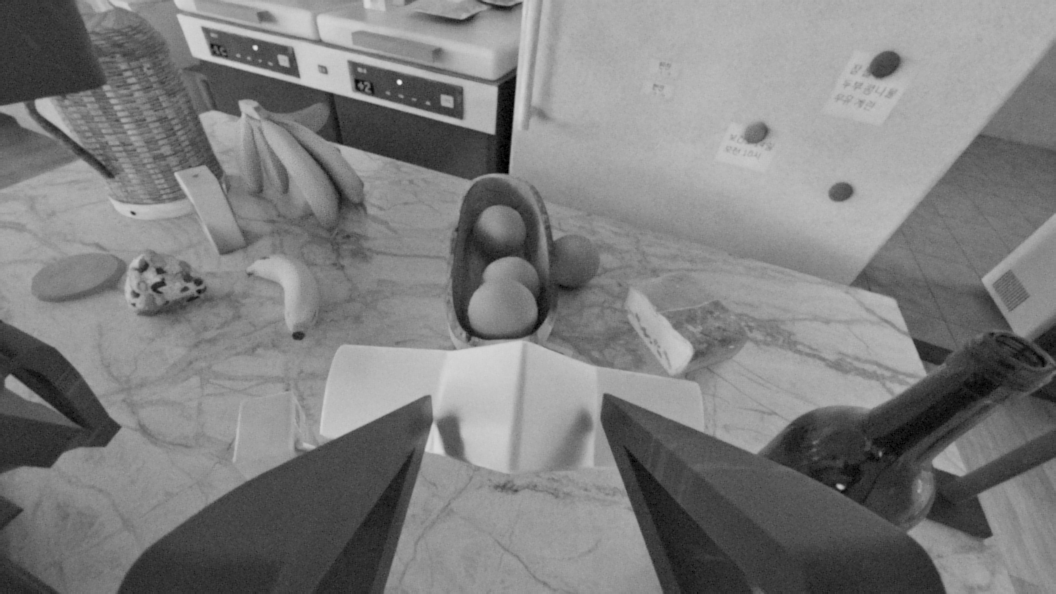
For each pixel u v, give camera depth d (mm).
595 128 816
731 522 67
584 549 363
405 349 142
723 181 784
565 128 839
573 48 743
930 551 385
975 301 1979
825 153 693
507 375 105
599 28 708
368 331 516
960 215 2619
